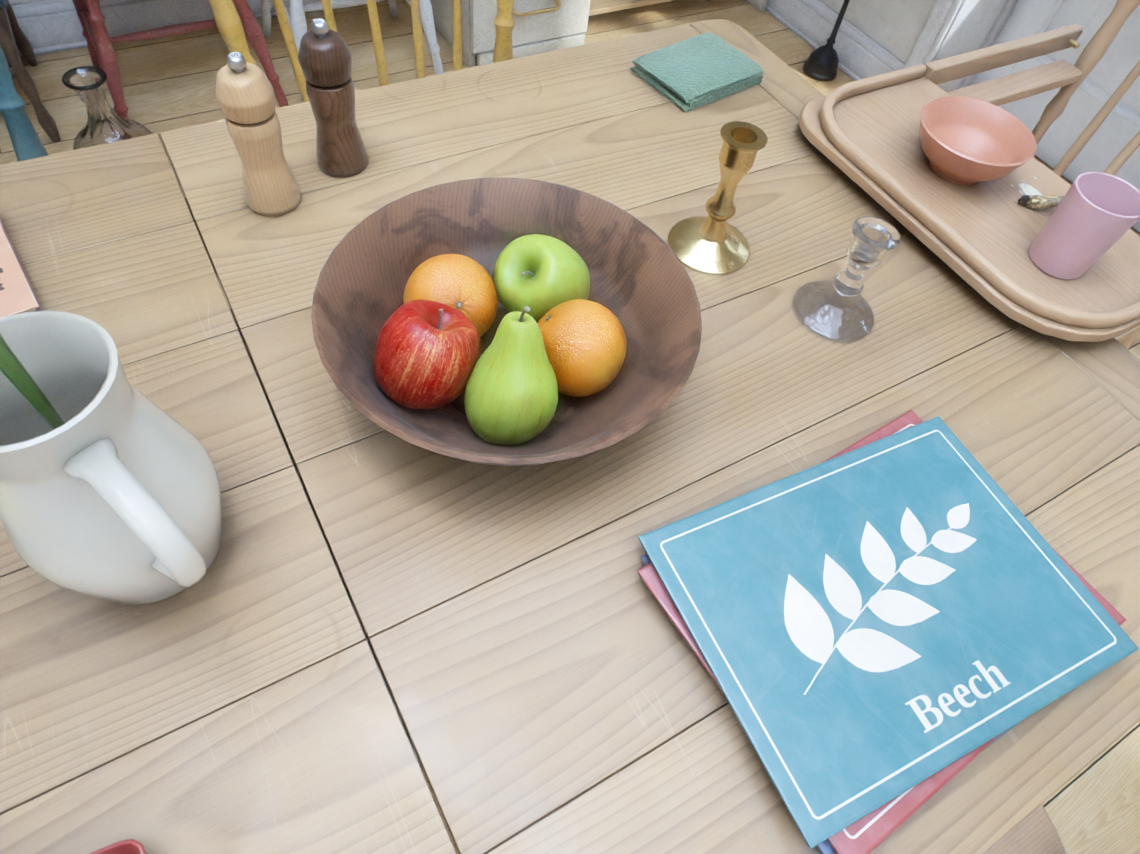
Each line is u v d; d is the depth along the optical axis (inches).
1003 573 21.67
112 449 14.78
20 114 32.97
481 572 21.02
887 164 32.67
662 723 19.15
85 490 15.32
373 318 23.70
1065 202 27.89
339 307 22.31
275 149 26.61
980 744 18.77
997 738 19.57
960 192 32.04
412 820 17.30
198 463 18.16
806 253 30.34
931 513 22.62
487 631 20.07
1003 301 28.37
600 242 25.69
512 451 21.69
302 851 16.72
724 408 25.29
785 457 24.38
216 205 28.44
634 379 23.62
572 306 22.73
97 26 65.90
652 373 23.05
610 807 17.90
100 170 28.92
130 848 15.80
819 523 22.01
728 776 18.57
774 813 18.19
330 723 18.33
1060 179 33.44
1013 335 28.84
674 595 20.24
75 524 15.70
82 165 28.98
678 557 20.91
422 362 20.71
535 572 21.19
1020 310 28.08
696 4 103.46
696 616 19.96
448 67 88.00
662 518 22.61
